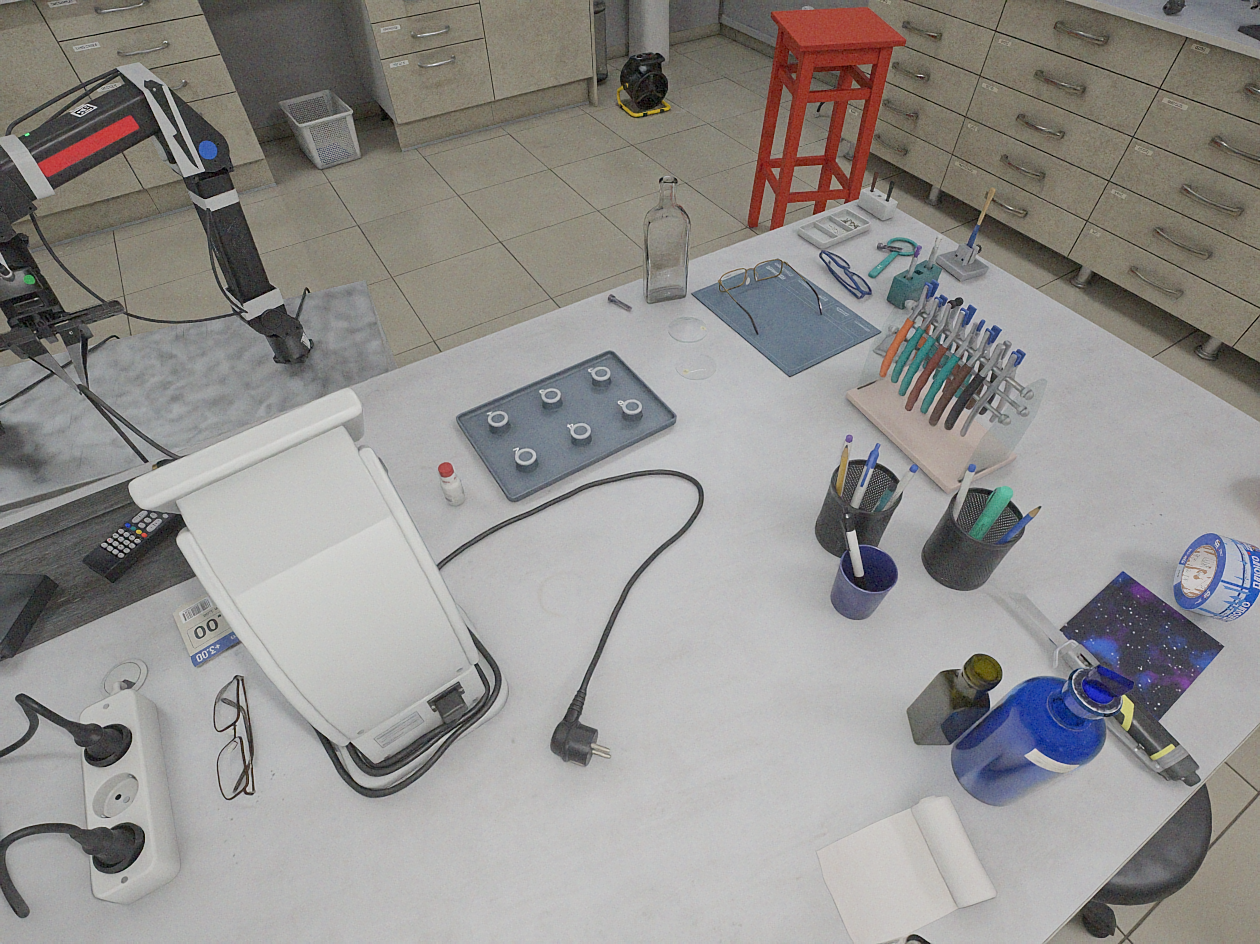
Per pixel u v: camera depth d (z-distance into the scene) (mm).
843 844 605
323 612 471
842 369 1022
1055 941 1166
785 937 560
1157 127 1978
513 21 3029
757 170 2534
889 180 2963
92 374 1131
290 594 456
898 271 1190
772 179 2412
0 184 726
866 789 635
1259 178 1821
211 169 876
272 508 450
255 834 616
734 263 1212
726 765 652
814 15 2122
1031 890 579
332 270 2562
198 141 848
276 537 450
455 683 621
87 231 2748
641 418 954
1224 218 1929
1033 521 834
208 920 572
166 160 900
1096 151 2150
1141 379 1000
